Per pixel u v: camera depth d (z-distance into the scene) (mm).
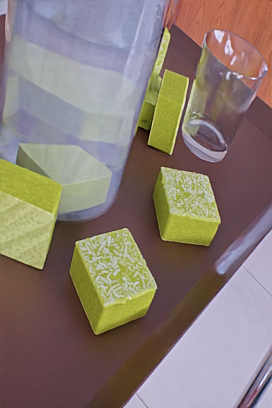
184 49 686
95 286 368
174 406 1306
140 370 357
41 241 380
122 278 379
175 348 1417
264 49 1899
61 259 409
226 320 1541
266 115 640
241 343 1505
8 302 369
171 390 1332
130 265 389
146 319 400
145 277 387
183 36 690
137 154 525
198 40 2070
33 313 370
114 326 384
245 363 1465
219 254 473
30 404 329
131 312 386
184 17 2082
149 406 1283
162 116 519
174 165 534
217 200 521
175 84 530
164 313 410
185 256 457
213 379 1396
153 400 1297
